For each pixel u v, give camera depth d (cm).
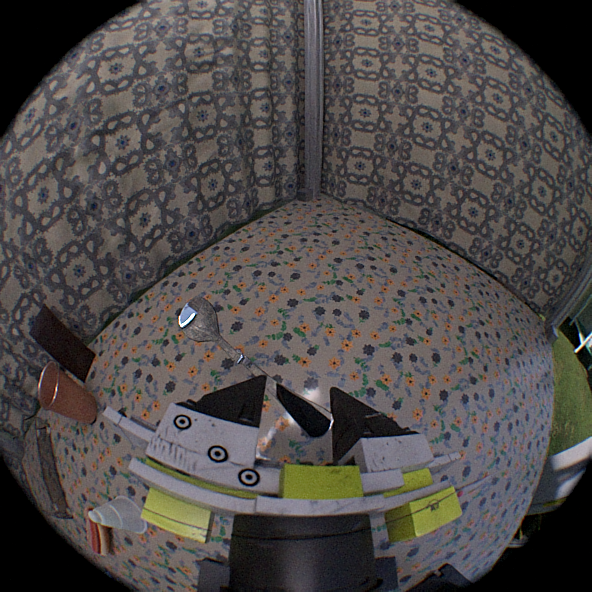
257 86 31.3
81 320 25.9
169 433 6.1
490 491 9.9
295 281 39.5
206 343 30.8
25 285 12.2
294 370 28.2
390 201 53.5
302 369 28.3
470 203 37.0
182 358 28.8
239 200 49.8
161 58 11.0
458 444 18.2
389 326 32.7
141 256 34.1
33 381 14.0
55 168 9.7
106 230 26.1
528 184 20.0
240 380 27.1
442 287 38.6
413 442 8.0
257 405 10.1
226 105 30.0
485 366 25.7
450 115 25.7
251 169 48.5
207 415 7.7
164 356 28.8
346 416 10.7
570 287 17.6
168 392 24.9
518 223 28.4
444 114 26.5
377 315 34.2
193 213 40.5
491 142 22.0
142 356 28.4
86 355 24.7
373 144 46.0
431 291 37.8
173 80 17.0
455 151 32.0
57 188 12.1
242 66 24.6
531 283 31.8
